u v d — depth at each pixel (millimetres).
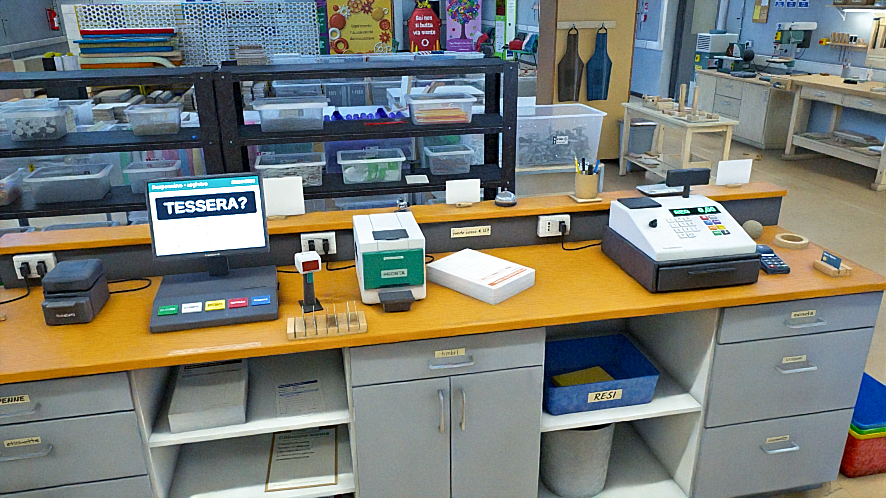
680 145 8455
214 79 3757
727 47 9316
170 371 2259
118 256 2258
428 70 3581
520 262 2392
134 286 2232
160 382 2114
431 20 21878
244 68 3593
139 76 3317
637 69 12351
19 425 1800
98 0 18757
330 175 4022
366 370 1950
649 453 2665
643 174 7131
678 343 2401
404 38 22689
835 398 2363
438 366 1951
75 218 5927
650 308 2046
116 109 9646
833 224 5538
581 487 2396
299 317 1944
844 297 2207
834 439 2435
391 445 2061
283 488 2112
